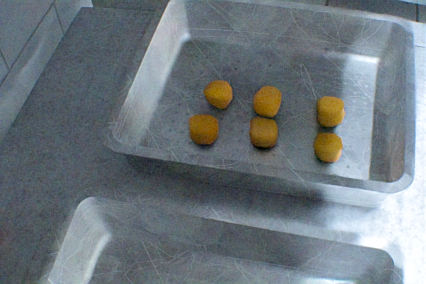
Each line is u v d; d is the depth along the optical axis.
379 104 0.658
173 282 0.543
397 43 0.665
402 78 0.613
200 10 0.715
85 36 0.773
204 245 0.547
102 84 0.713
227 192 0.602
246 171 0.538
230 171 0.543
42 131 0.674
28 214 0.603
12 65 0.750
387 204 0.576
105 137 0.576
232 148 0.635
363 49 0.695
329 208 0.580
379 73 0.688
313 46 0.713
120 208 0.538
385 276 0.486
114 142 0.572
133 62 0.640
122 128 0.604
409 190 0.584
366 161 0.610
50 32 0.839
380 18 0.657
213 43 0.741
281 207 0.586
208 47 0.737
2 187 0.628
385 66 0.693
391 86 0.667
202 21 0.727
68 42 0.769
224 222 0.509
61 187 0.622
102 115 0.681
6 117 0.759
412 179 0.517
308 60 0.709
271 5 0.683
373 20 0.659
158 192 0.608
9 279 0.556
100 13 0.801
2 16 0.702
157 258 0.560
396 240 0.550
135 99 0.630
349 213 0.574
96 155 0.645
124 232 0.570
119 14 0.796
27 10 0.760
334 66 0.700
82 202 0.532
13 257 0.572
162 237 0.557
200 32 0.742
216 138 0.630
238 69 0.708
